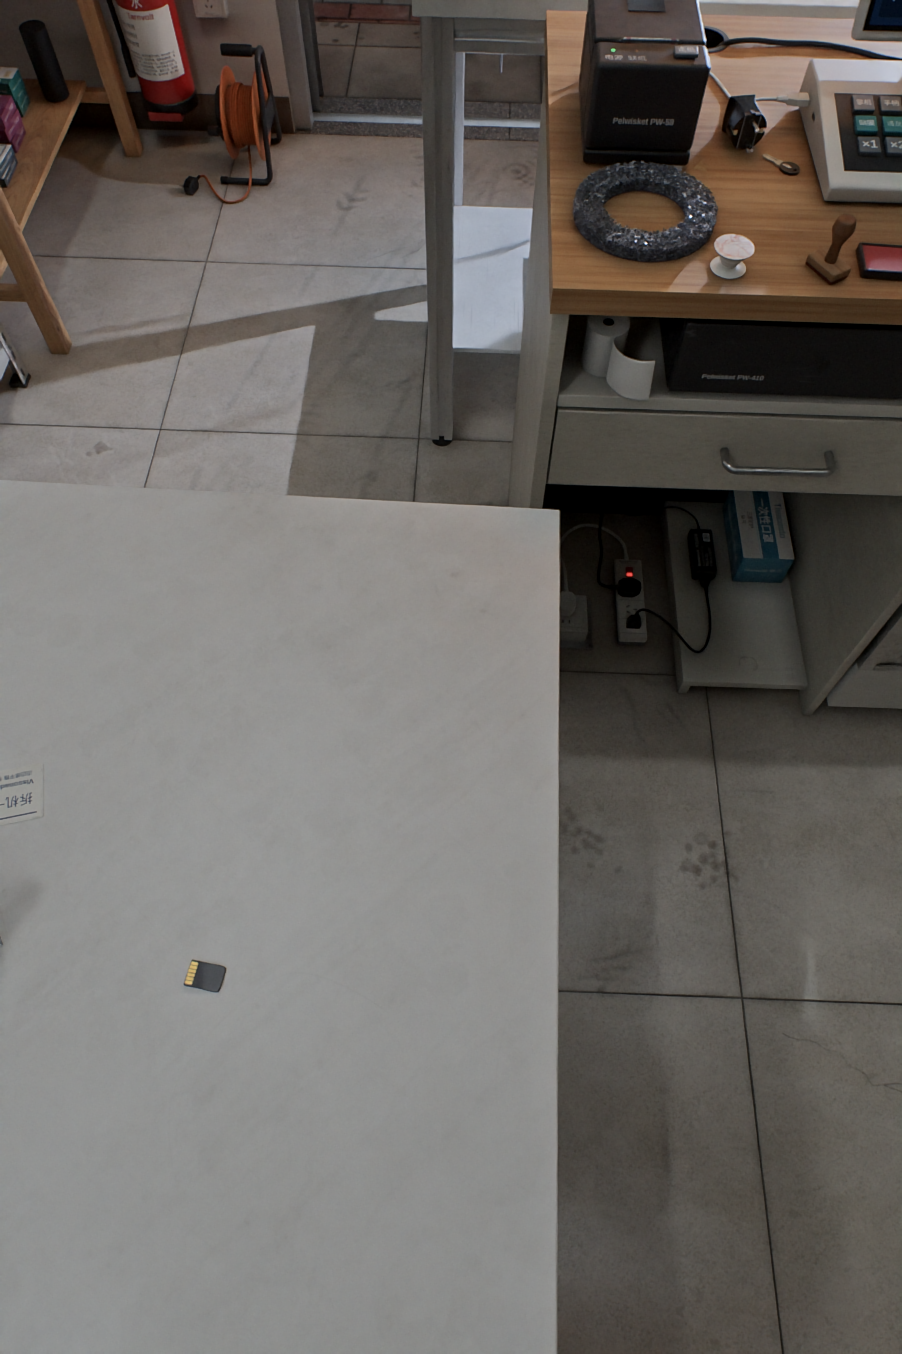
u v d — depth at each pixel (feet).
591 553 6.106
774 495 5.833
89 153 8.352
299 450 6.542
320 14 9.677
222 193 8.071
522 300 6.223
